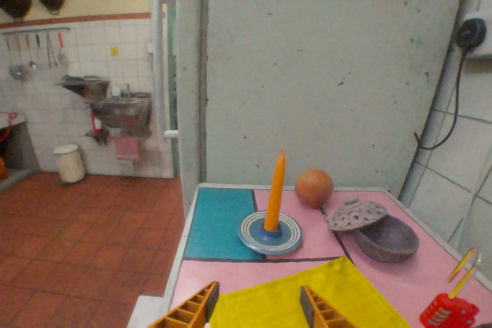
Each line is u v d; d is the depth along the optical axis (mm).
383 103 441
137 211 1643
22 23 1482
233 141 467
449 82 418
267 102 435
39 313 798
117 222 1491
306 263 276
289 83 420
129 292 991
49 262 1069
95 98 1821
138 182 2077
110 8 1512
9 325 718
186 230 327
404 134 474
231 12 359
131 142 1802
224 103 432
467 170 378
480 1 329
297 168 501
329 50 393
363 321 196
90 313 852
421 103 442
